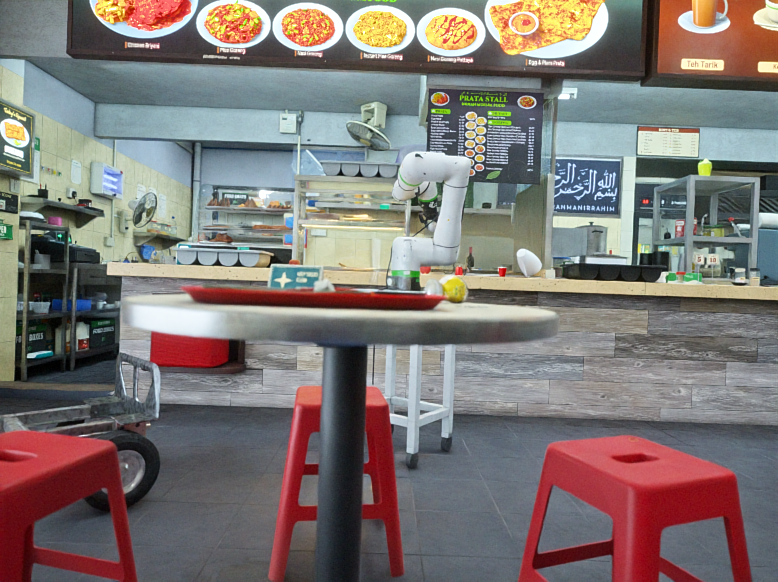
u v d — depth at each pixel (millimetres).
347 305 726
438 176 2185
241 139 5092
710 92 4241
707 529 1729
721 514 948
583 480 1002
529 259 3145
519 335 685
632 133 5114
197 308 626
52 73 4362
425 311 748
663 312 3164
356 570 947
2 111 3217
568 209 5123
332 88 4464
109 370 4178
